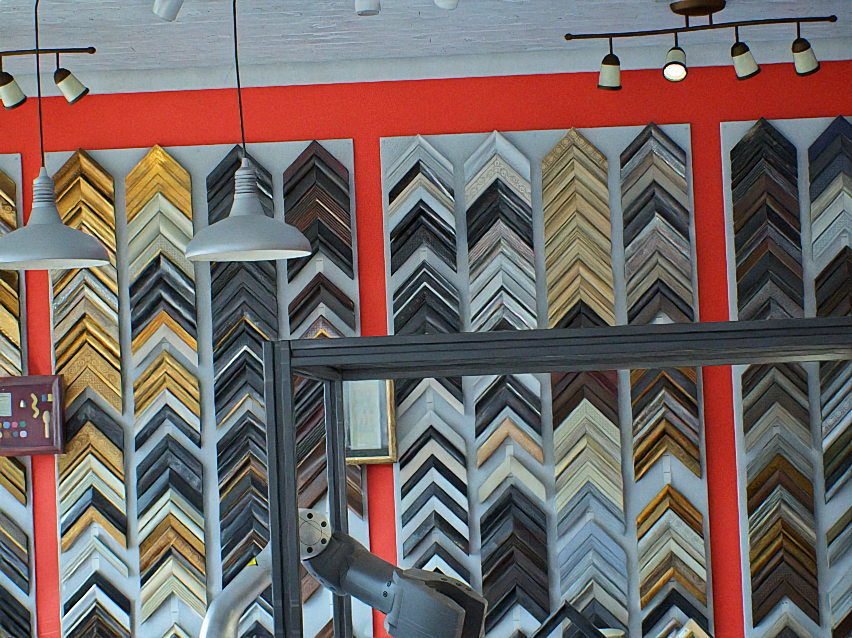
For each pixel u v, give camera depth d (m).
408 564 6.670
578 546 6.640
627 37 6.541
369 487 6.695
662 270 6.672
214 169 6.715
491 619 6.637
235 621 2.718
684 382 6.654
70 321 6.700
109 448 6.675
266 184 6.732
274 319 6.692
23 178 6.762
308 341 2.168
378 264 6.725
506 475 6.654
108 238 6.717
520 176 6.691
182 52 6.471
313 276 6.716
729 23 5.985
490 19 6.135
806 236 6.687
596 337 2.173
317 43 6.414
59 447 6.607
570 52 6.722
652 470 6.666
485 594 6.637
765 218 6.665
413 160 6.706
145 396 6.684
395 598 2.681
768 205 6.694
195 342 6.691
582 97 6.733
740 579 6.657
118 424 6.709
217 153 6.739
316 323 6.687
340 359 2.167
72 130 6.765
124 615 6.656
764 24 6.424
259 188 6.718
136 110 6.763
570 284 6.686
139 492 6.675
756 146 6.681
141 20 5.927
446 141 6.725
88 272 6.708
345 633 3.269
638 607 6.648
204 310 6.719
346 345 2.168
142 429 6.690
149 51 6.429
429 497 6.657
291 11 5.897
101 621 6.675
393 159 6.726
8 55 5.958
